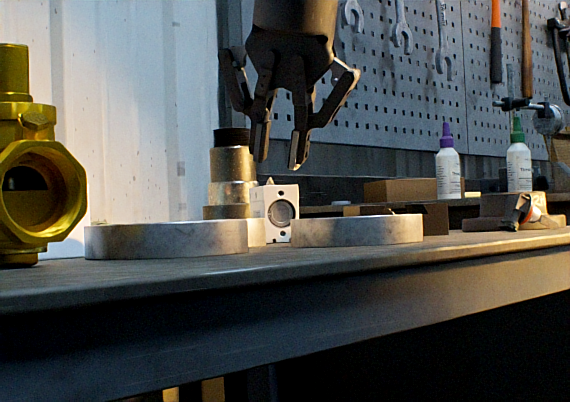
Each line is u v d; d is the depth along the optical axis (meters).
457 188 1.319
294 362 1.503
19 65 0.530
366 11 1.867
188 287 0.395
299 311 0.480
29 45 1.258
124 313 0.381
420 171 2.147
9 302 0.320
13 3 1.233
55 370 0.350
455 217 1.288
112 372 0.374
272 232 0.860
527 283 0.730
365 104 1.848
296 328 0.477
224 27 1.597
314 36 0.827
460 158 2.324
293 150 0.863
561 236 0.764
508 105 1.614
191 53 1.528
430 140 2.065
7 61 0.526
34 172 0.549
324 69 0.836
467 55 2.245
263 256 0.547
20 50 0.531
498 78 2.331
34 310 0.329
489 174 2.464
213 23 1.576
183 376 0.408
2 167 0.488
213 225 0.588
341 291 0.513
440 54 2.005
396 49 1.960
